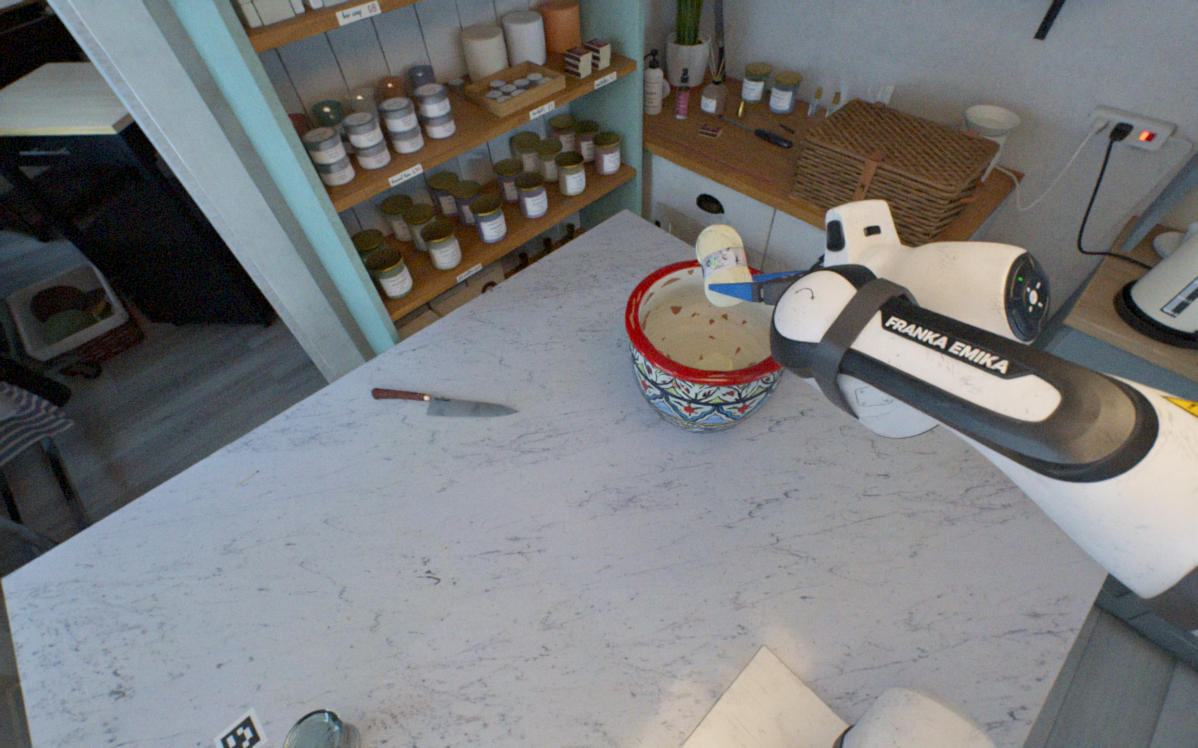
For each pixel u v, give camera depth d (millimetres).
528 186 1379
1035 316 404
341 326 1500
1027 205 1421
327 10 846
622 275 1360
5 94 1753
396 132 1072
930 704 434
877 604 841
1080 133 1260
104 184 2996
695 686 781
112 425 2063
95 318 2262
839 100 1522
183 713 787
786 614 837
